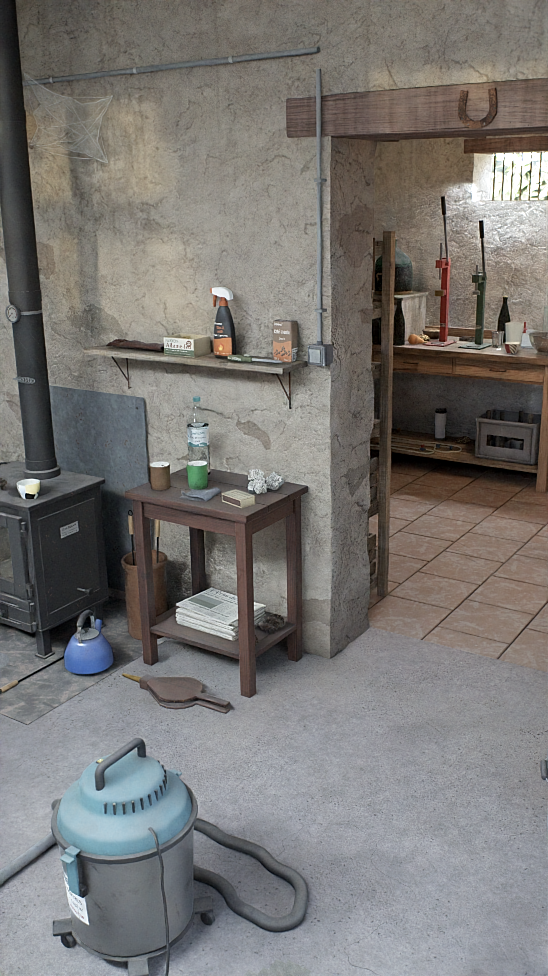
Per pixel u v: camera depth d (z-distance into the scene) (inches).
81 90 146.99
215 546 157.16
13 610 149.88
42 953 92.30
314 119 126.01
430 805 113.89
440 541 199.59
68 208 155.08
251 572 133.73
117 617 166.00
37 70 150.75
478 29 111.37
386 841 107.68
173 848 86.23
